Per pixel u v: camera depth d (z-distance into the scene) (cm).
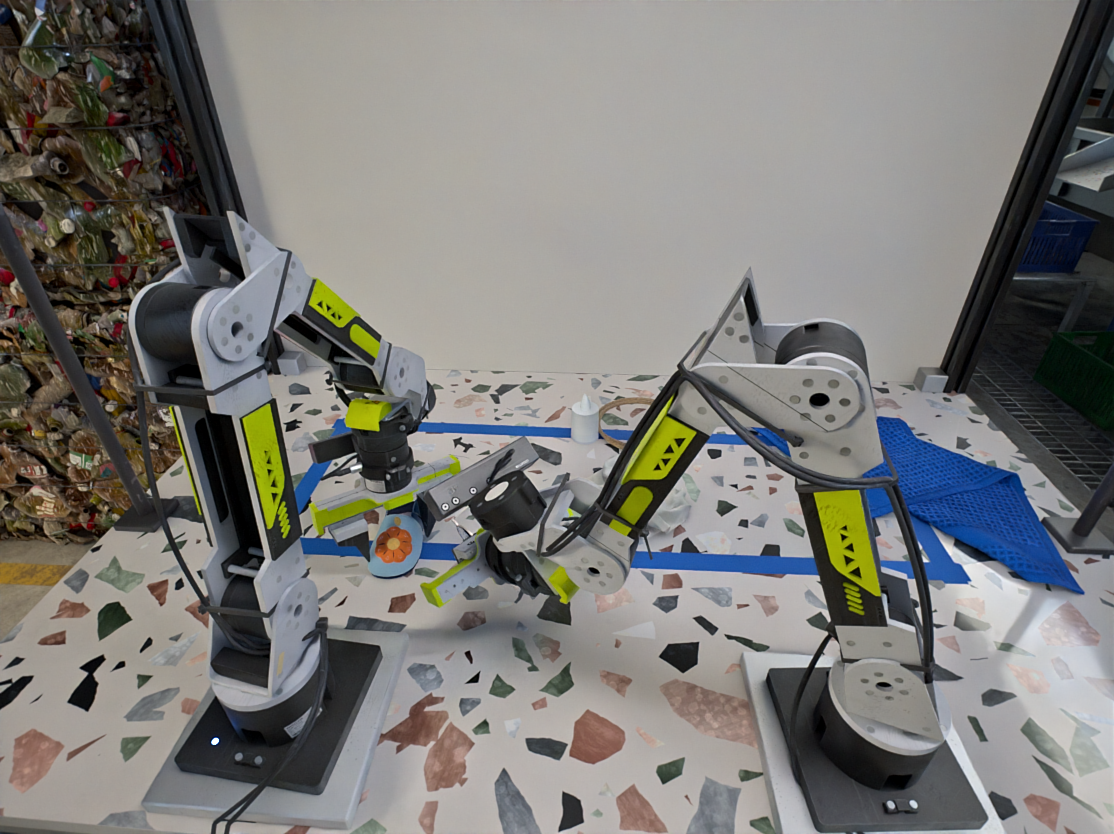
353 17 88.6
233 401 42.5
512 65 90.5
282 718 52.4
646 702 60.7
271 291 44.1
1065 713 59.1
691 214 100.5
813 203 98.1
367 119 96.1
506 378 117.3
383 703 59.0
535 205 101.6
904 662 44.5
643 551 78.2
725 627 68.2
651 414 40.3
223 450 48.8
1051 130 86.4
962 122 90.2
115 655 65.9
